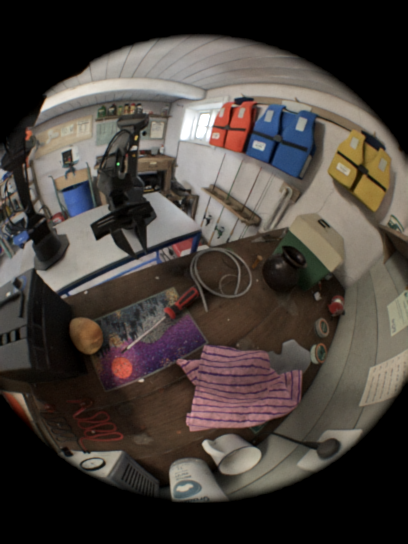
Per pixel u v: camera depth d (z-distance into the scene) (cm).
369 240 35.3
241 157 87.6
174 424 15.5
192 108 98.4
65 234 41.5
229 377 19.7
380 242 28.7
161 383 21.2
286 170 54.9
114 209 23.6
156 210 63.3
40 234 27.1
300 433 8.6
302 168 47.7
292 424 12.9
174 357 25.1
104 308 28.0
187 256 43.9
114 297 30.5
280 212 78.0
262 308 37.1
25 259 28.5
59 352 12.6
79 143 93.6
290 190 65.8
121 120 22.5
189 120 116.8
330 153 35.1
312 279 39.9
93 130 91.5
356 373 11.1
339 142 25.9
